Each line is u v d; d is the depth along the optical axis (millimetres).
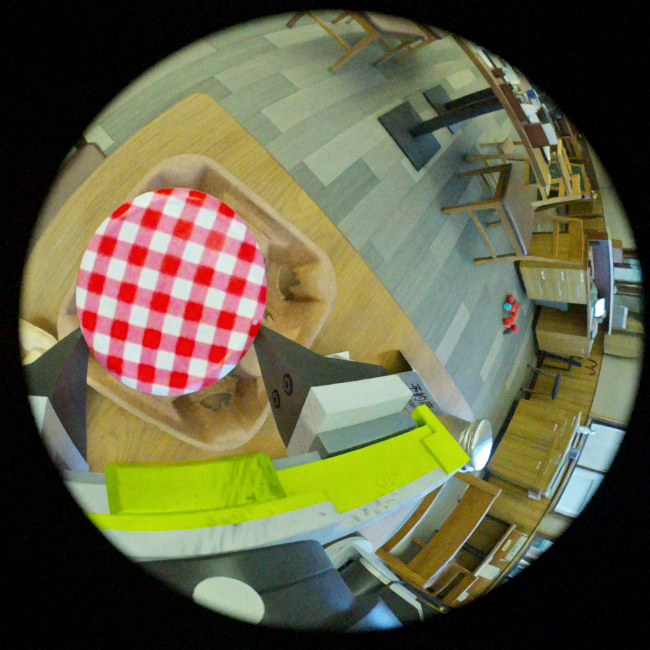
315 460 81
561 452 1674
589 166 3045
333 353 335
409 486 76
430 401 383
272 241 247
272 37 806
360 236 1209
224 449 228
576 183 1202
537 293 2072
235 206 224
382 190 1248
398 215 1314
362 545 269
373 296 357
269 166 266
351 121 1114
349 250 331
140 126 648
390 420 99
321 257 260
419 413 107
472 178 1674
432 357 434
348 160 1133
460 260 1624
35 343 126
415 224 1382
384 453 86
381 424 96
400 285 1362
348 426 91
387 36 725
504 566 1462
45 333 135
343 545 251
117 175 182
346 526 58
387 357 381
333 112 1058
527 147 738
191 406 246
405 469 82
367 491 71
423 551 622
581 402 2076
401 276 1360
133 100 589
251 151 253
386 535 456
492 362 2019
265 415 247
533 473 1763
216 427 230
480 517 594
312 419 87
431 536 2072
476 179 1705
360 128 1145
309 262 269
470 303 1727
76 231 168
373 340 364
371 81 1143
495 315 1958
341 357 318
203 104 212
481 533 1951
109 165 174
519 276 2175
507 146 1424
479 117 1770
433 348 1554
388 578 196
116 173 181
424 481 79
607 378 1927
